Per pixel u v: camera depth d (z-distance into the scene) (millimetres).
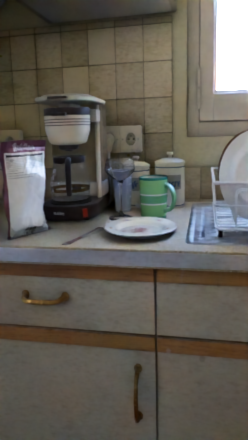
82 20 1392
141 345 909
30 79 1454
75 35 1394
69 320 942
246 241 869
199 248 837
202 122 1394
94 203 1155
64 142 1110
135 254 846
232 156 946
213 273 846
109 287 906
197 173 1385
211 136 1397
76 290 925
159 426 939
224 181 959
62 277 922
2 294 968
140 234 892
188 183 1397
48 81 1441
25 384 998
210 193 1387
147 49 1351
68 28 1395
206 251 816
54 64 1427
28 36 1429
